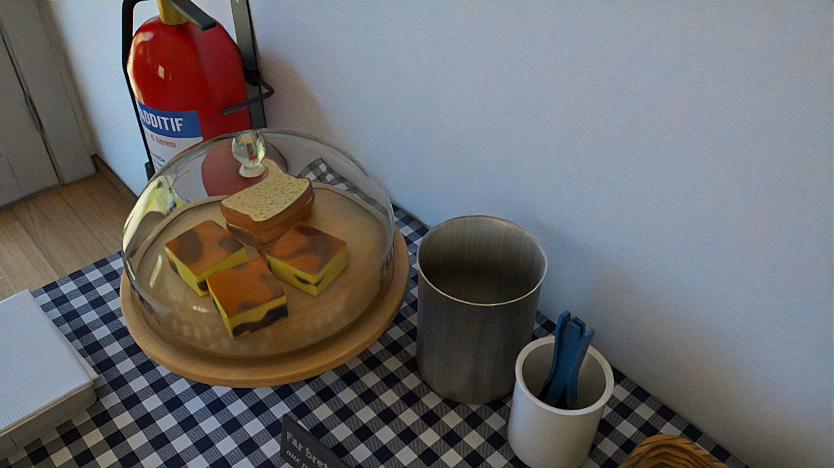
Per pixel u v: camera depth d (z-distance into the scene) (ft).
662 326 2.227
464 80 2.426
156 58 3.128
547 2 2.011
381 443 2.209
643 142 1.972
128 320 2.257
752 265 1.879
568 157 2.215
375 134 3.010
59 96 6.571
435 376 2.296
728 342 2.055
